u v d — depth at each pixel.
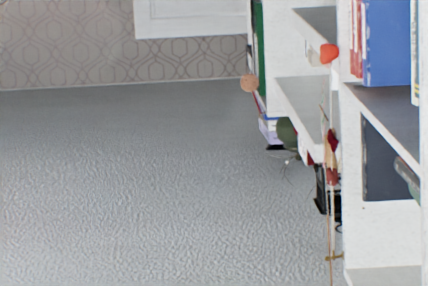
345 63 2.473
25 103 6.314
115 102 6.223
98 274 3.515
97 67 6.734
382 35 2.273
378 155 2.479
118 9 6.675
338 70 2.488
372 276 2.507
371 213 2.540
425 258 1.745
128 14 6.683
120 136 5.391
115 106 6.113
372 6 2.261
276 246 3.695
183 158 4.911
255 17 4.285
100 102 6.243
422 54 1.684
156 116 5.806
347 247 2.553
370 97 2.297
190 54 6.746
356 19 2.366
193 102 6.121
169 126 5.557
